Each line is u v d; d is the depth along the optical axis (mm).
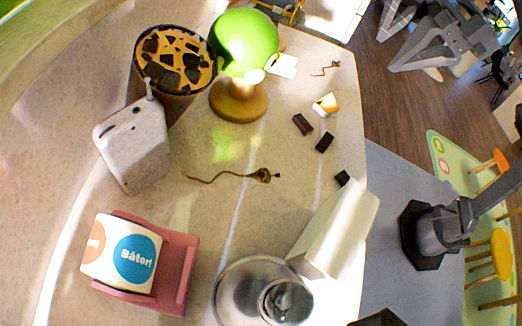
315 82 440
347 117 411
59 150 185
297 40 512
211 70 232
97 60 198
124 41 232
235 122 344
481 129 1842
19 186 135
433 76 1948
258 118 354
